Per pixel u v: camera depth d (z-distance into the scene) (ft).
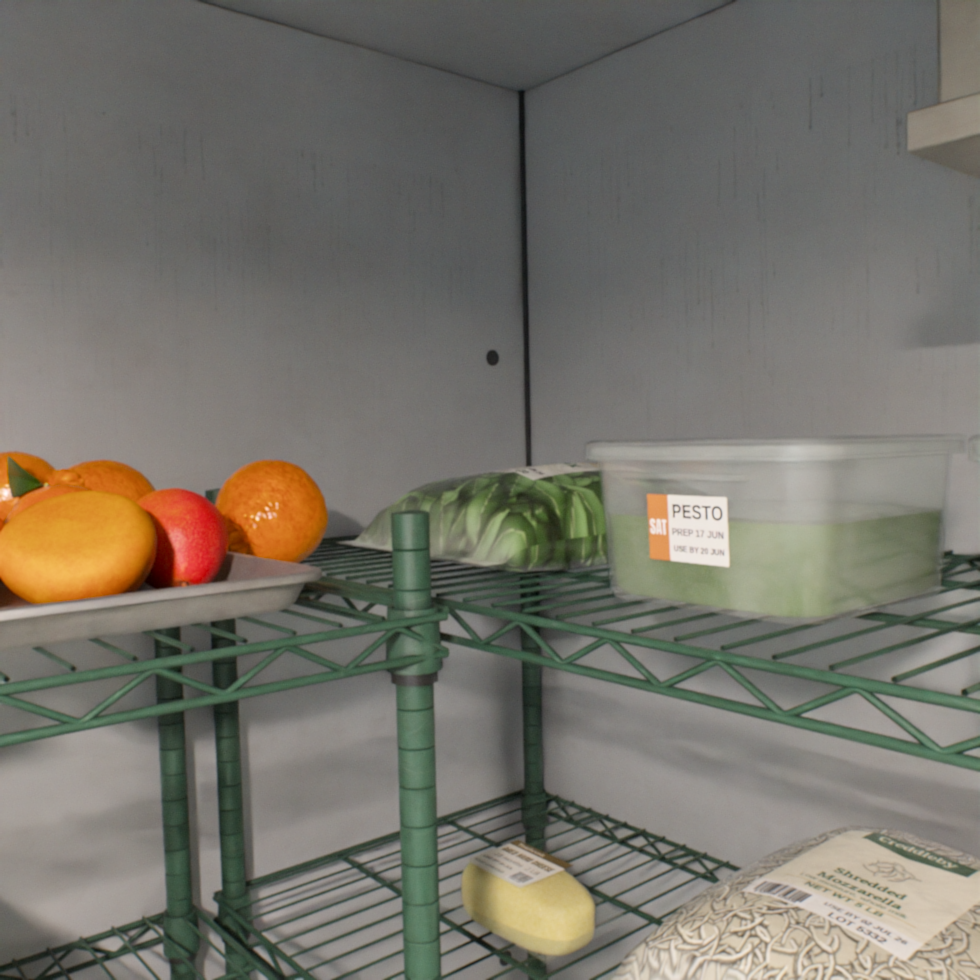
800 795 3.230
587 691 3.990
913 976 1.784
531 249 4.107
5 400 2.834
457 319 3.915
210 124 3.215
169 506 2.158
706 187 3.393
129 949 3.067
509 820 4.182
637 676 3.771
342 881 3.640
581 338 3.907
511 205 4.083
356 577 2.489
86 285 2.973
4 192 2.813
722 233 3.352
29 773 2.907
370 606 2.383
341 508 3.590
